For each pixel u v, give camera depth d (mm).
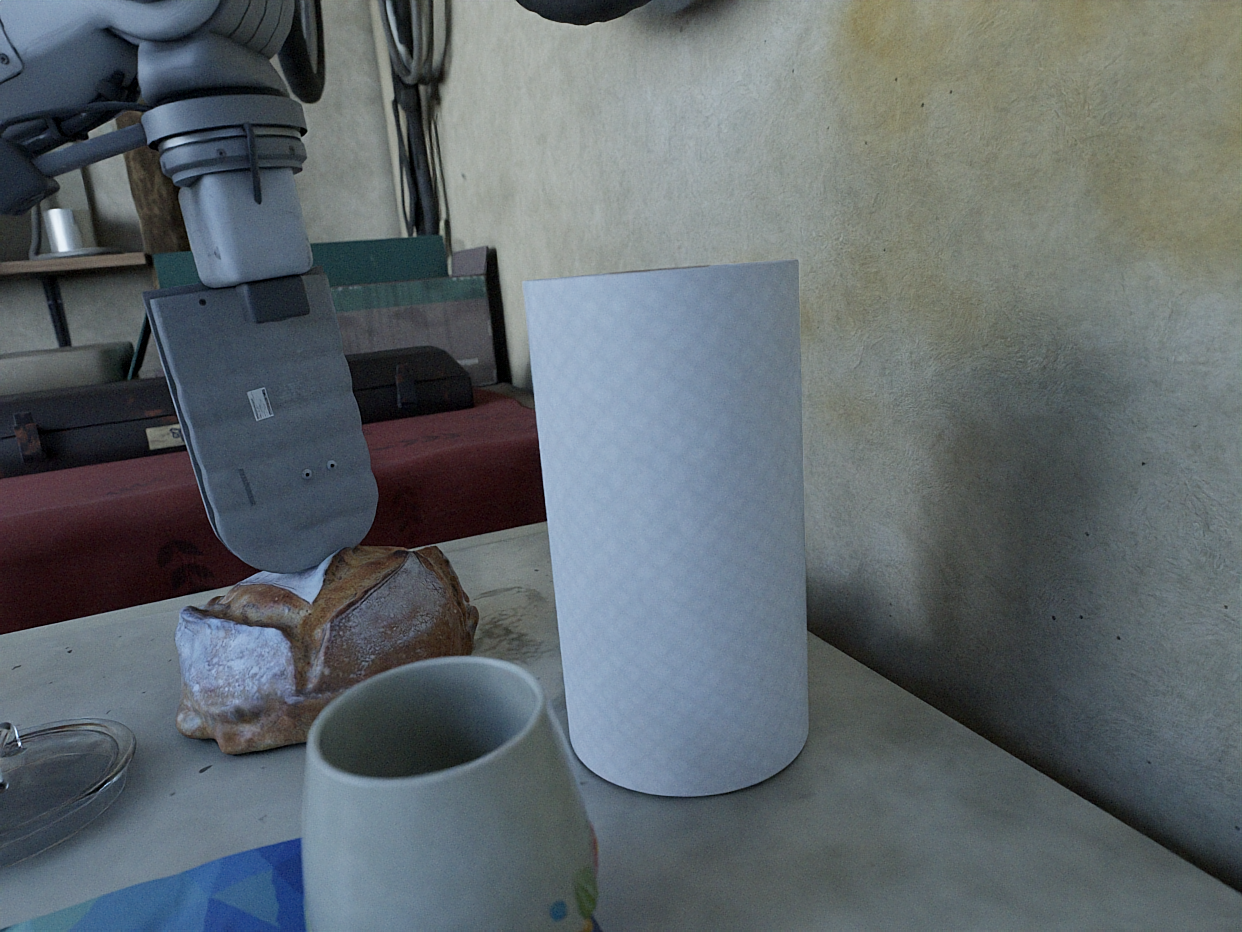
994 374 492
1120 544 435
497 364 1571
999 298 479
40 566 742
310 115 2035
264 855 340
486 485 906
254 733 416
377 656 430
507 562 673
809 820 338
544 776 238
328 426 463
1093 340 429
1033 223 450
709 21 706
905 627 608
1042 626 491
